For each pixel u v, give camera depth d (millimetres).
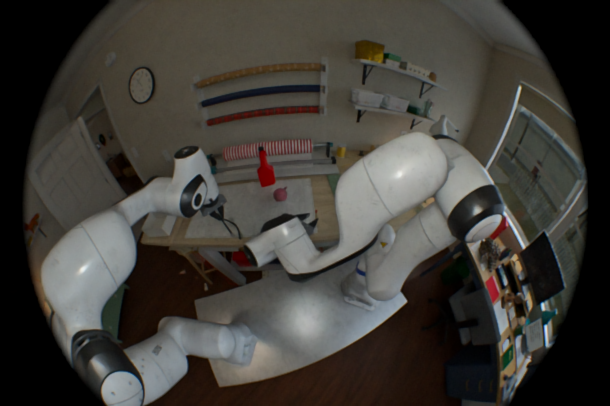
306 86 771
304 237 368
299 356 473
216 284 1312
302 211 773
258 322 572
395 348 878
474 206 122
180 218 742
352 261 776
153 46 339
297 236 357
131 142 799
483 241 696
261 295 660
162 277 1260
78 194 478
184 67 566
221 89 760
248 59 649
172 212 283
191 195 294
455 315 662
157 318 926
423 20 352
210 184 396
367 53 563
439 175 148
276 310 615
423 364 689
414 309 1097
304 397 643
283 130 1055
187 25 342
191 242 644
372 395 595
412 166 158
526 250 346
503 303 352
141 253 1412
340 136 1124
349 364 843
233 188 895
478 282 593
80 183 501
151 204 266
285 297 659
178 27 324
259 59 662
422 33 441
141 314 883
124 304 866
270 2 371
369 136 1128
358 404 550
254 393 639
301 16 468
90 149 595
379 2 338
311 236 682
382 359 830
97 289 52
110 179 1038
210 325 282
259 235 390
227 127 972
